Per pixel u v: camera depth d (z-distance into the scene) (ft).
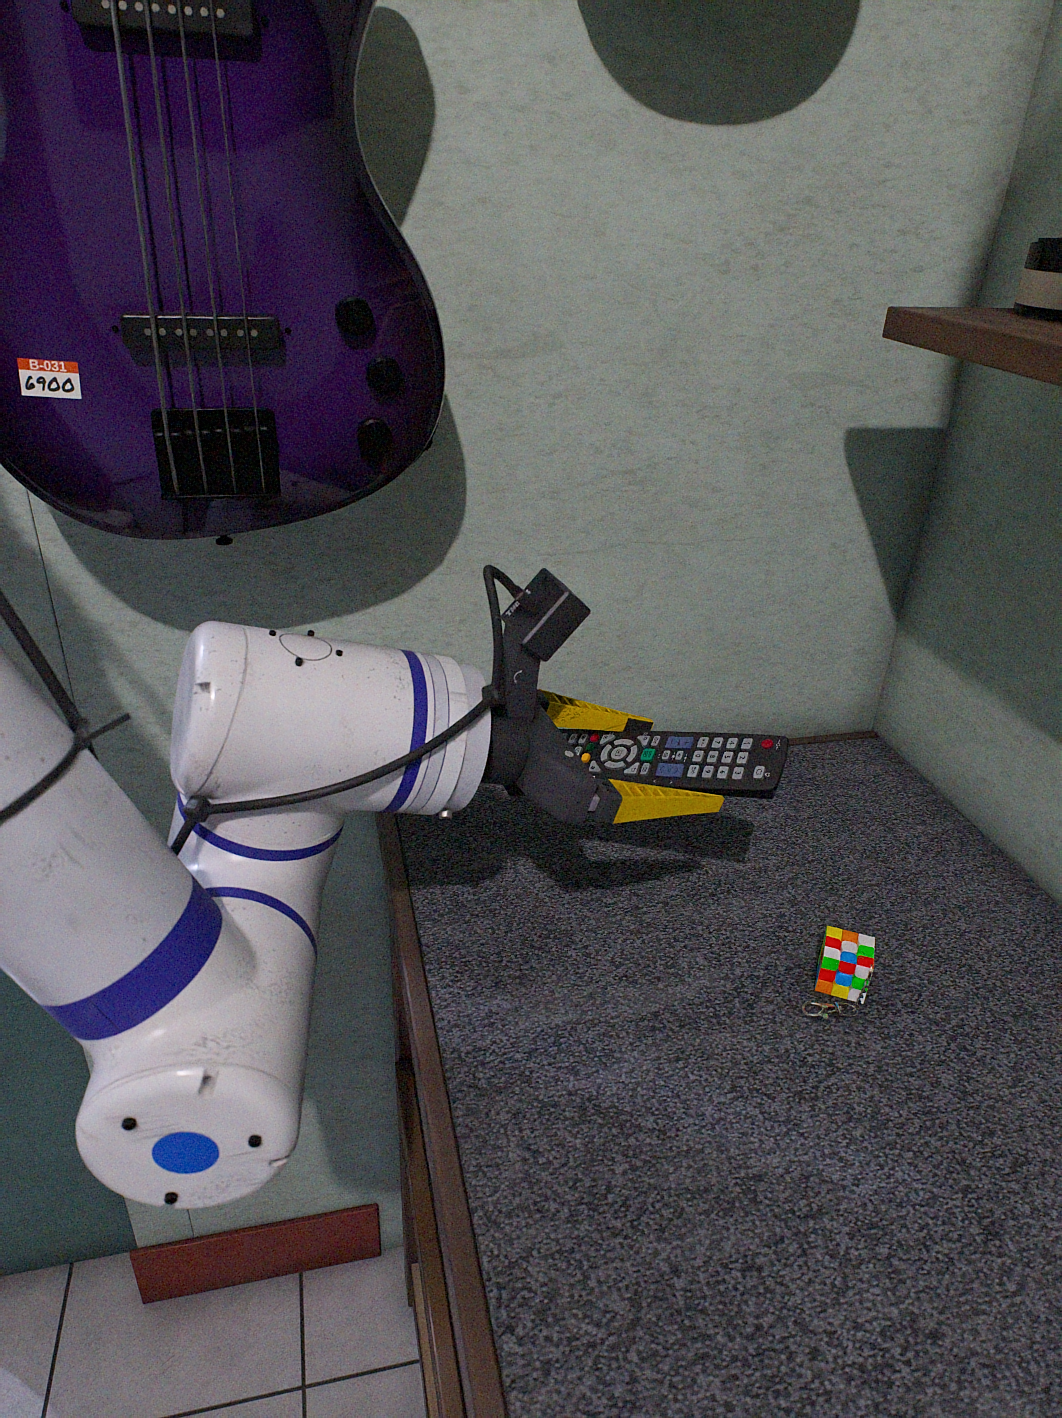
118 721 1.349
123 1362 3.896
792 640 3.209
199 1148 1.411
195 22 1.676
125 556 2.570
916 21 2.375
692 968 2.359
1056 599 2.573
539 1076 2.057
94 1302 4.097
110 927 1.328
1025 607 2.686
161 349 1.951
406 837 2.782
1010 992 2.328
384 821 2.844
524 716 1.951
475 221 2.367
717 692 3.243
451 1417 2.389
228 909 1.645
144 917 1.364
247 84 1.772
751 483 2.890
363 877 3.282
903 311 2.215
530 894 2.580
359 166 1.876
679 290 2.562
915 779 3.164
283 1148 1.442
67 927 1.296
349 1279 4.223
